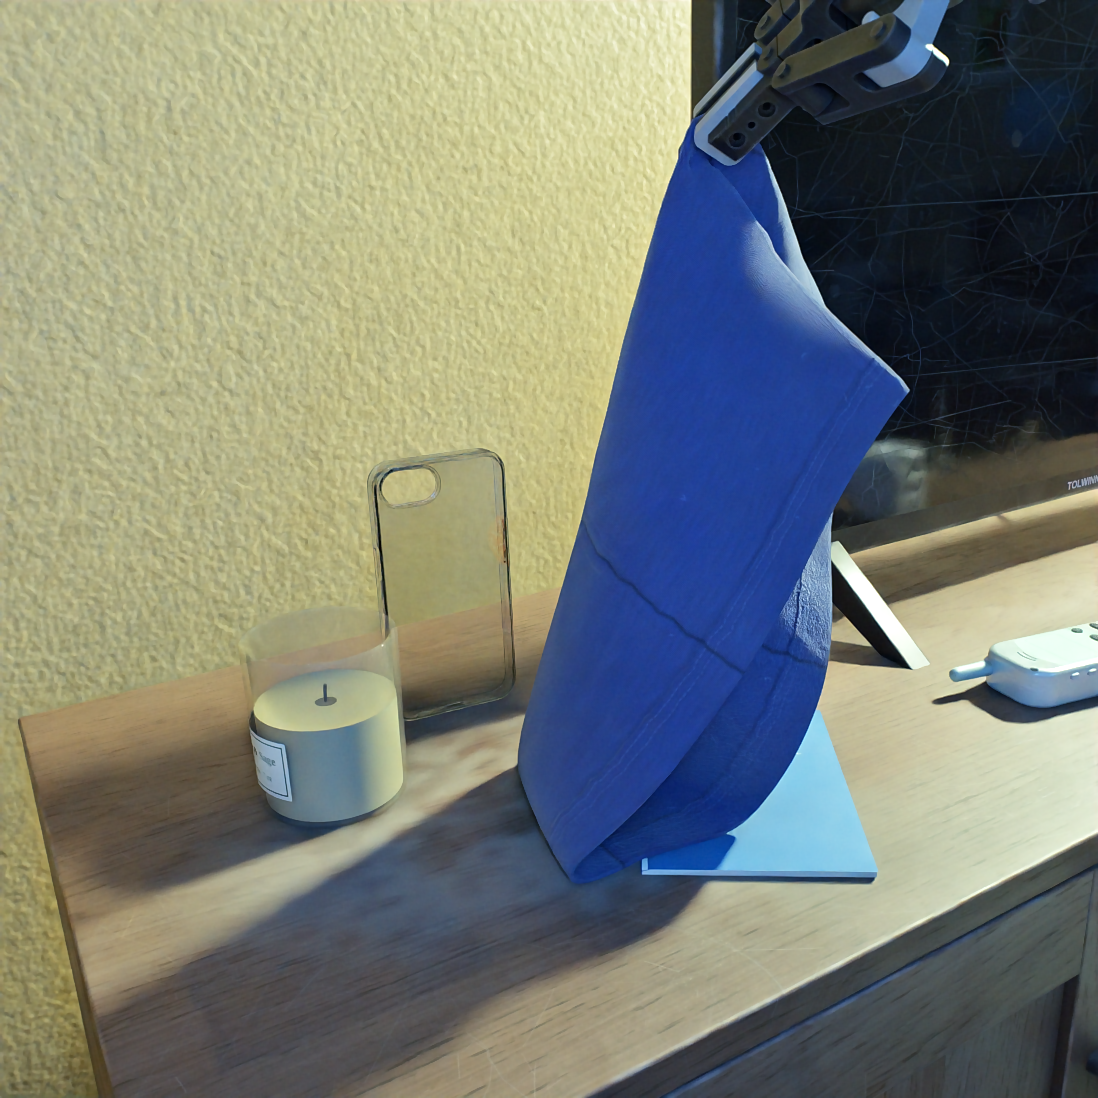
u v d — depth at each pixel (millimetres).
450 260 778
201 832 505
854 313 656
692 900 442
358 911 444
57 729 613
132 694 655
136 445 699
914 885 446
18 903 734
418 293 772
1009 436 763
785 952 410
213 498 733
